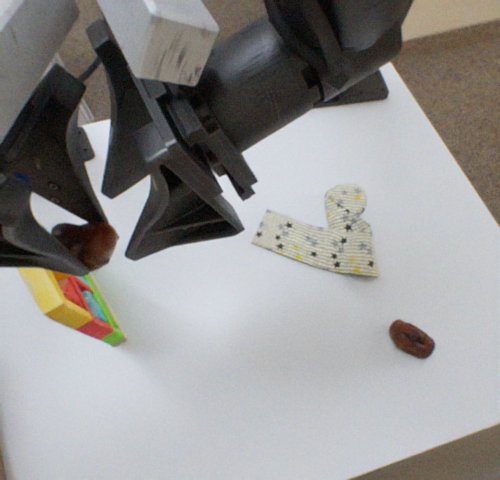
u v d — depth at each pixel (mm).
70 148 226
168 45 132
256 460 467
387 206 615
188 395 498
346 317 540
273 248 580
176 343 526
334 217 589
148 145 170
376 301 549
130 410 491
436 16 1723
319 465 464
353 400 495
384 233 595
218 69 201
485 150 1652
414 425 482
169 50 134
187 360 517
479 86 1809
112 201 622
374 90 706
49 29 152
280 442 475
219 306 548
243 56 199
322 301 550
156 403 494
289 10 169
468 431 479
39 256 239
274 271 570
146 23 125
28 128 176
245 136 215
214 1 2081
